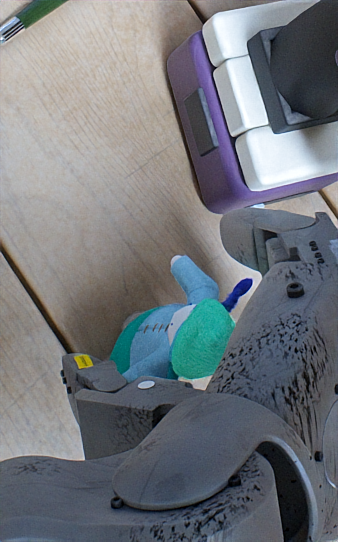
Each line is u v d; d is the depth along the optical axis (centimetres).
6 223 66.0
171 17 72.2
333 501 45.9
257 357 46.0
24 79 68.5
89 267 66.7
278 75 62.4
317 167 64.3
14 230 66.0
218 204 67.5
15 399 63.7
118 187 68.4
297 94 61.7
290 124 62.5
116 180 68.4
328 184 68.9
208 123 66.2
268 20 65.8
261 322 47.2
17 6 69.5
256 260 57.0
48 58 69.2
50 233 66.5
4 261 65.5
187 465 40.3
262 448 44.4
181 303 62.7
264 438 42.4
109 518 39.4
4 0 69.4
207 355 55.8
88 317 65.9
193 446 41.1
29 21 68.6
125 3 71.5
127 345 62.6
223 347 55.7
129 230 67.9
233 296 60.6
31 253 66.0
